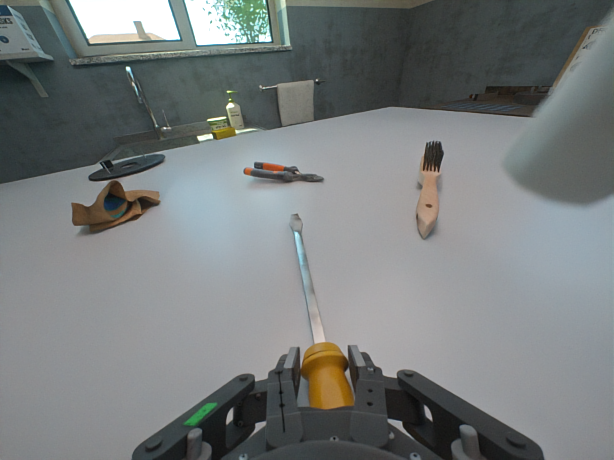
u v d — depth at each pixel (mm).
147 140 1316
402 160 536
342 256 275
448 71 1620
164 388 170
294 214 343
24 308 252
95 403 165
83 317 234
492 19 1312
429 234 295
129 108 1224
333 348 154
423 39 1699
